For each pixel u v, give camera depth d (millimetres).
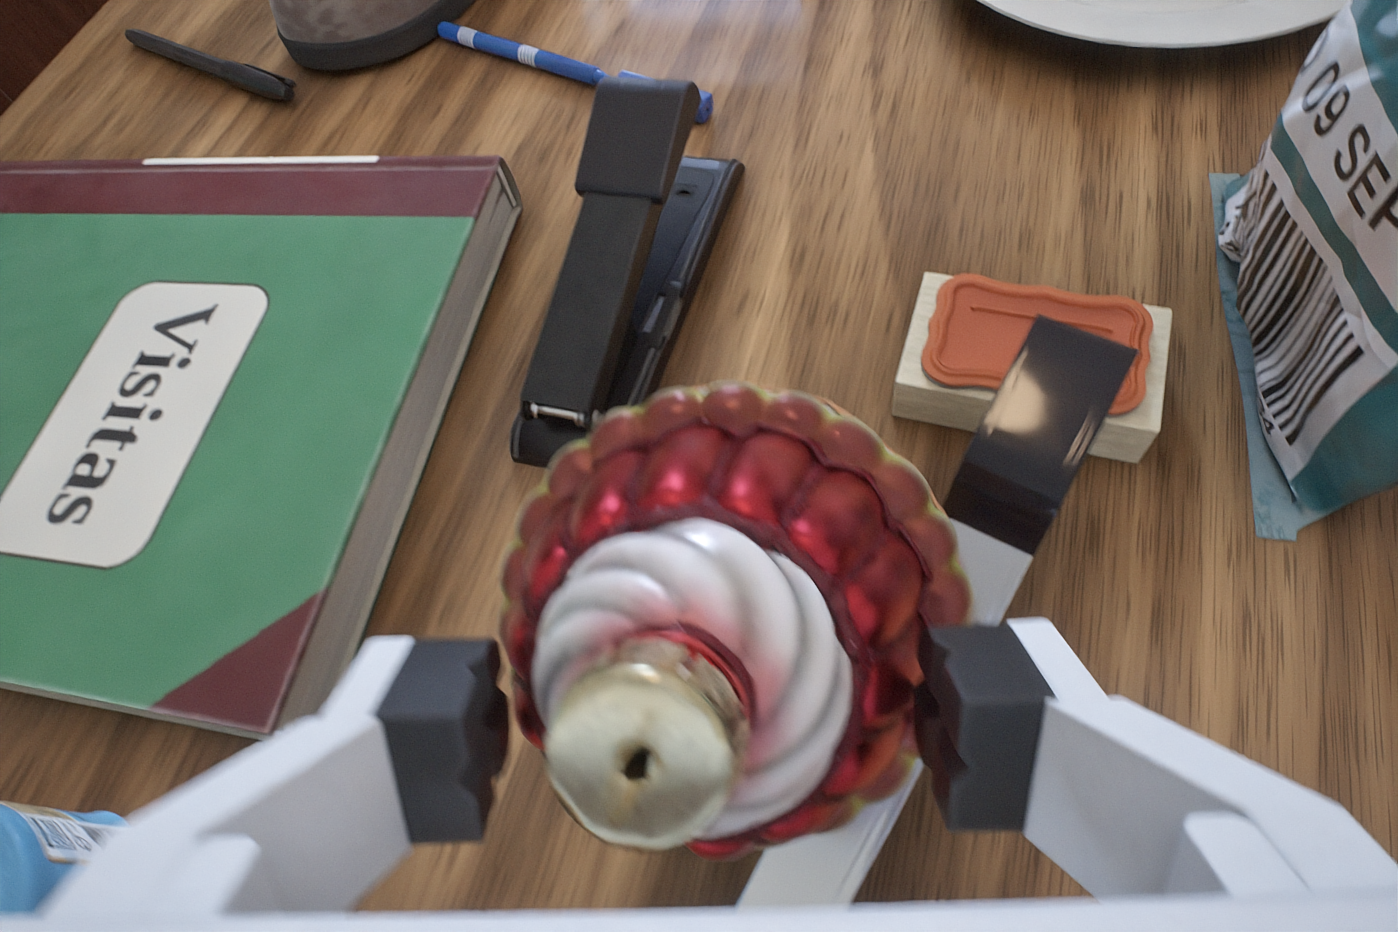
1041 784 84
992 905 51
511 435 275
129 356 294
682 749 70
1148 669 217
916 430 262
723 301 299
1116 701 80
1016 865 201
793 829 97
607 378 262
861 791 126
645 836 71
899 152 321
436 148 366
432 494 279
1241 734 206
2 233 342
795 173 324
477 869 220
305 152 380
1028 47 338
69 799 247
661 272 296
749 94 350
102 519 260
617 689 71
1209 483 239
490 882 218
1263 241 228
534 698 101
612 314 258
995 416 164
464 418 292
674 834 70
